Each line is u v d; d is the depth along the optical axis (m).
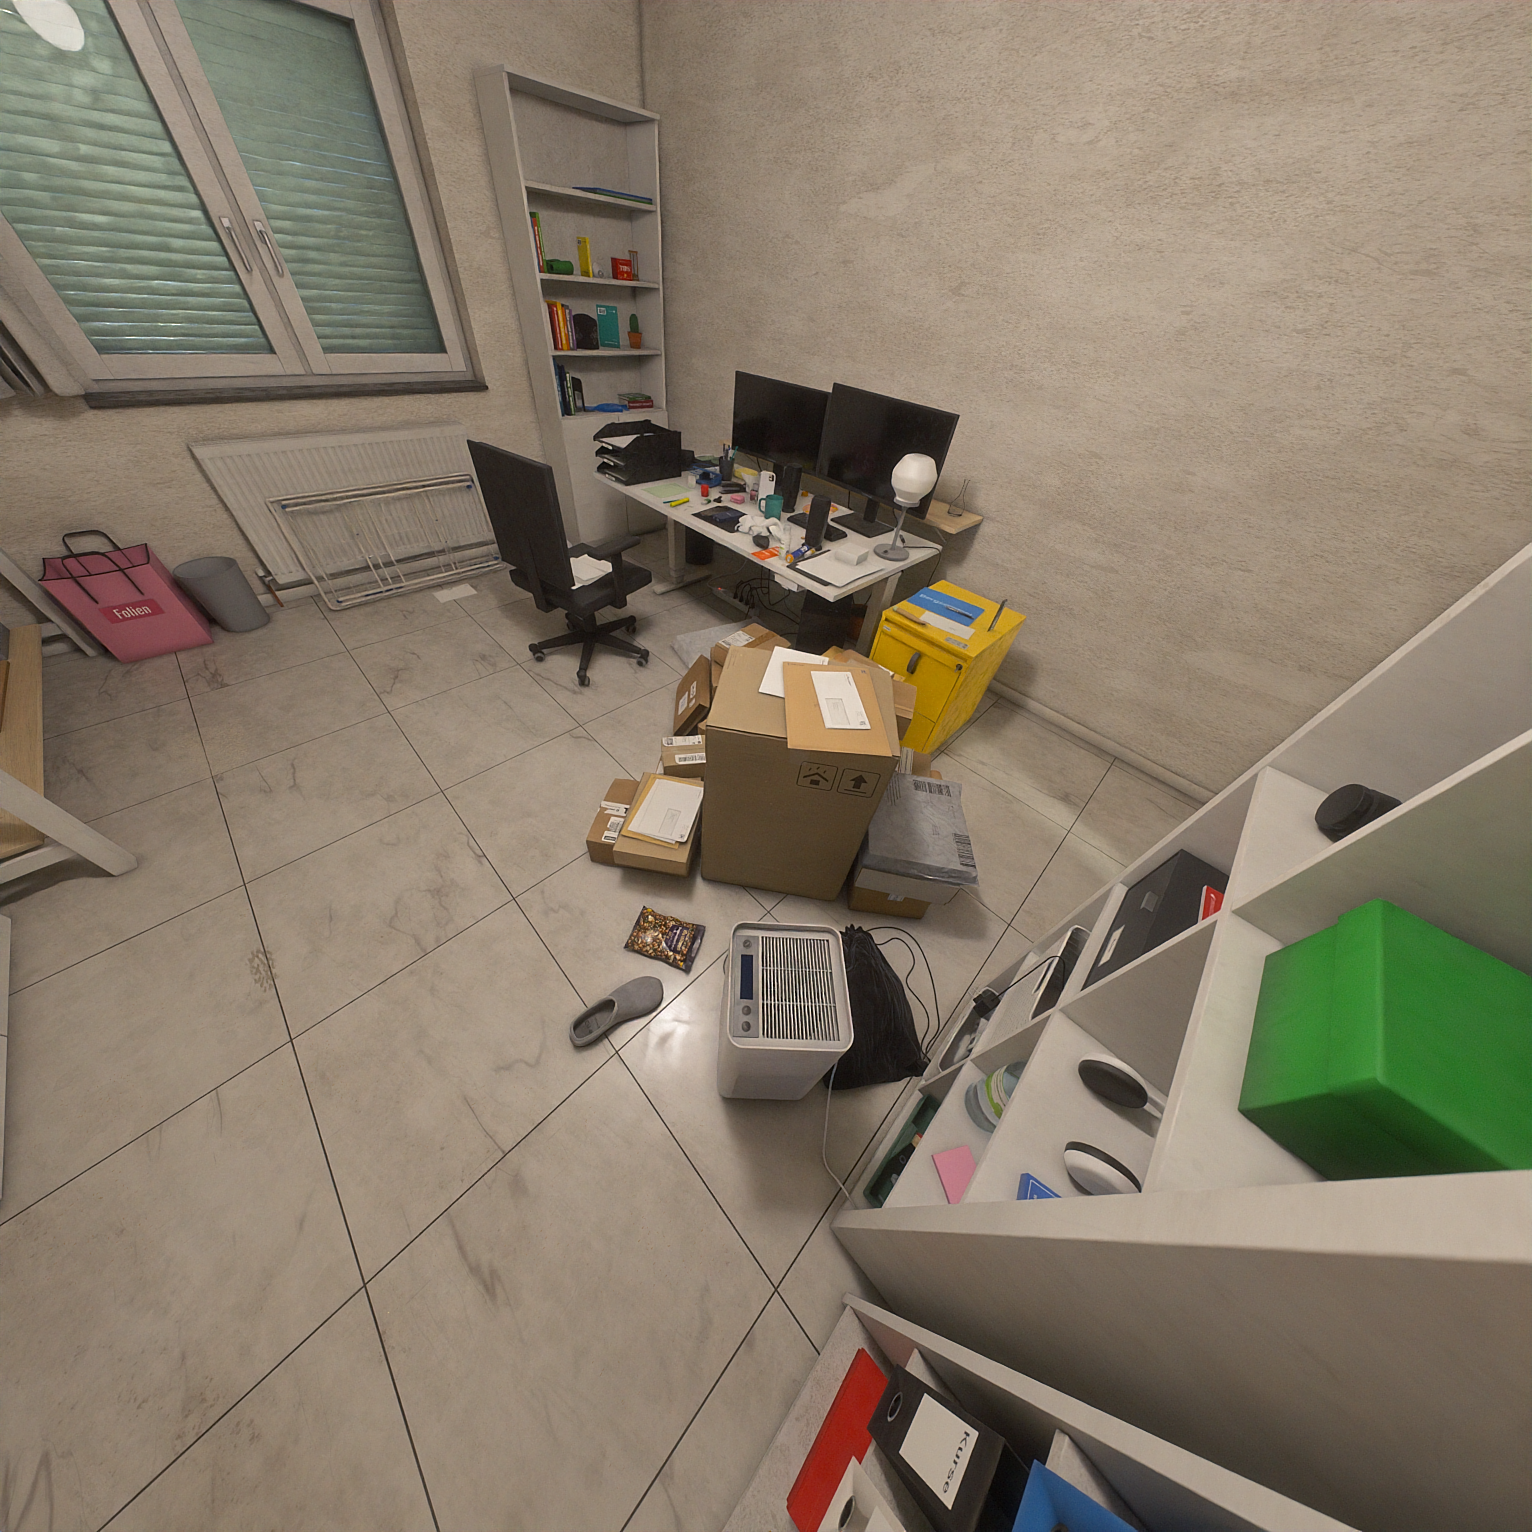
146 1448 0.816
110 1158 1.058
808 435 2.198
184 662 2.219
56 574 2.028
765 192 2.317
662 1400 0.896
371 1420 0.854
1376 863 0.429
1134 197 1.540
